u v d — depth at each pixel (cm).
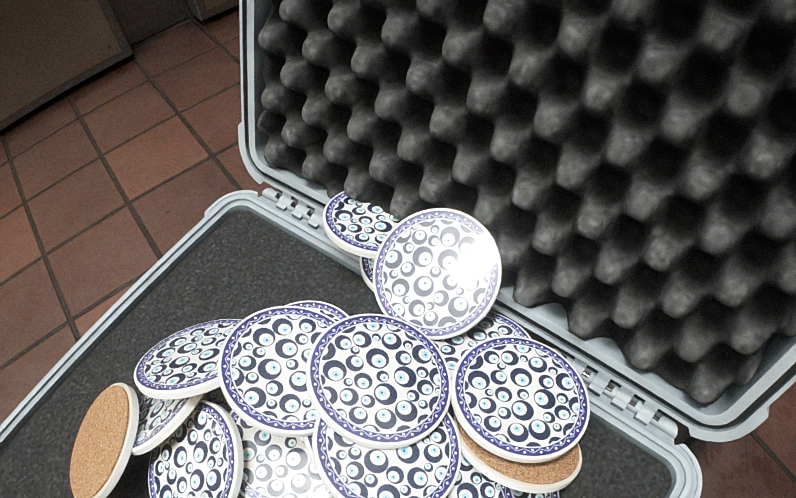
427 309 35.8
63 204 70.6
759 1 18.9
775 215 23.5
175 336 36.8
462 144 33.4
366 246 38.1
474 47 28.3
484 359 33.4
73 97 81.8
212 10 85.2
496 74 29.6
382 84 33.7
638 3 21.2
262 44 35.6
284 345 32.3
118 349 41.9
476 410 31.5
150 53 85.0
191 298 43.4
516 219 35.7
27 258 67.0
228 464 31.2
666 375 35.0
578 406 32.4
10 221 70.4
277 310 33.2
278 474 32.7
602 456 36.3
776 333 28.3
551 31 26.8
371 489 29.1
